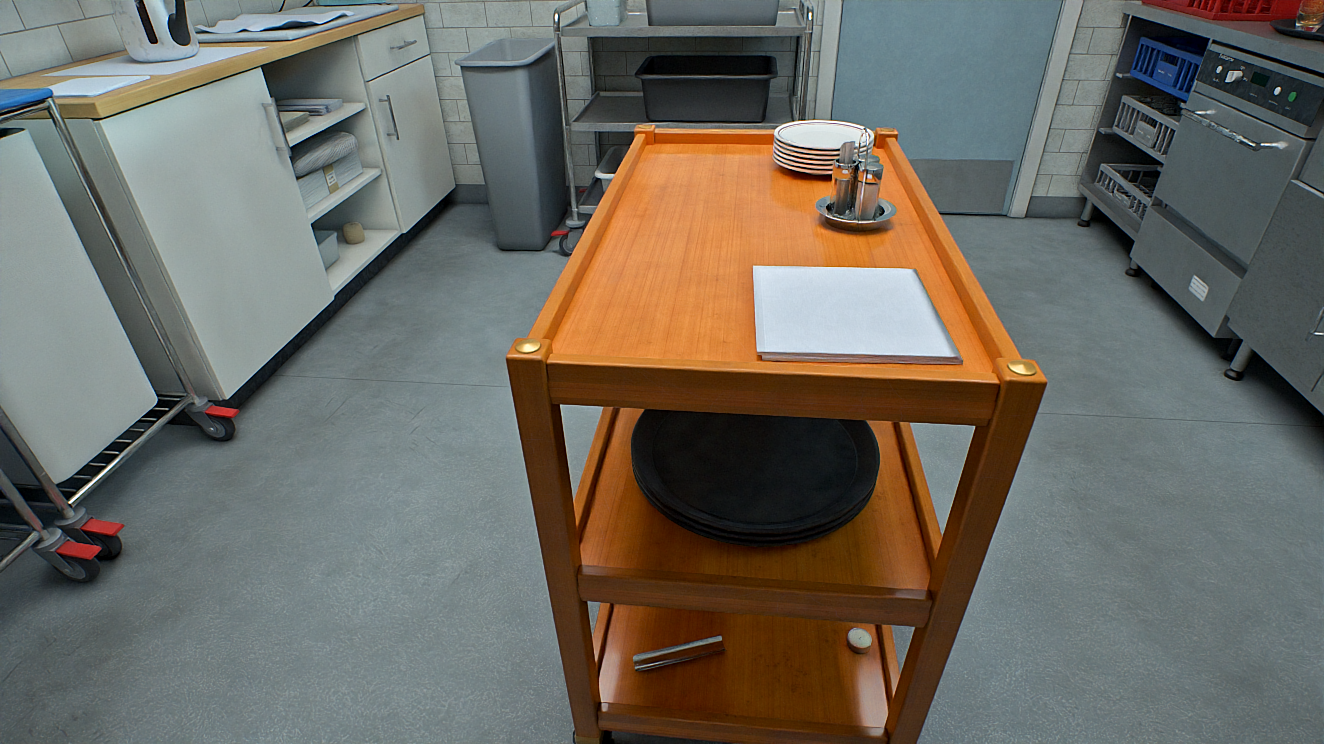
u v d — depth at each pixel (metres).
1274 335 1.814
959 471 1.747
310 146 2.382
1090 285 2.577
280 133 2.055
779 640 1.130
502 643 1.361
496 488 1.730
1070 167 3.003
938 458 1.790
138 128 1.564
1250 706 1.213
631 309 0.790
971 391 0.627
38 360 1.445
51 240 1.456
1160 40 2.607
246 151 1.917
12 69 1.737
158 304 1.729
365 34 2.480
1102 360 2.155
